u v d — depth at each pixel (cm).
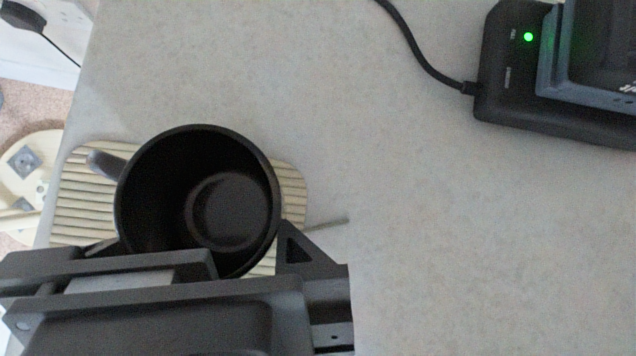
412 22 30.8
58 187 28.4
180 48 29.9
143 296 13.3
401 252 28.6
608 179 29.8
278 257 17.8
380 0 30.4
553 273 28.8
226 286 13.3
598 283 28.8
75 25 61.1
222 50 30.0
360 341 27.8
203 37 30.1
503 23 27.3
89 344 12.4
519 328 28.2
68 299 13.6
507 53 26.9
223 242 27.2
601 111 26.6
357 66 30.2
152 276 14.4
